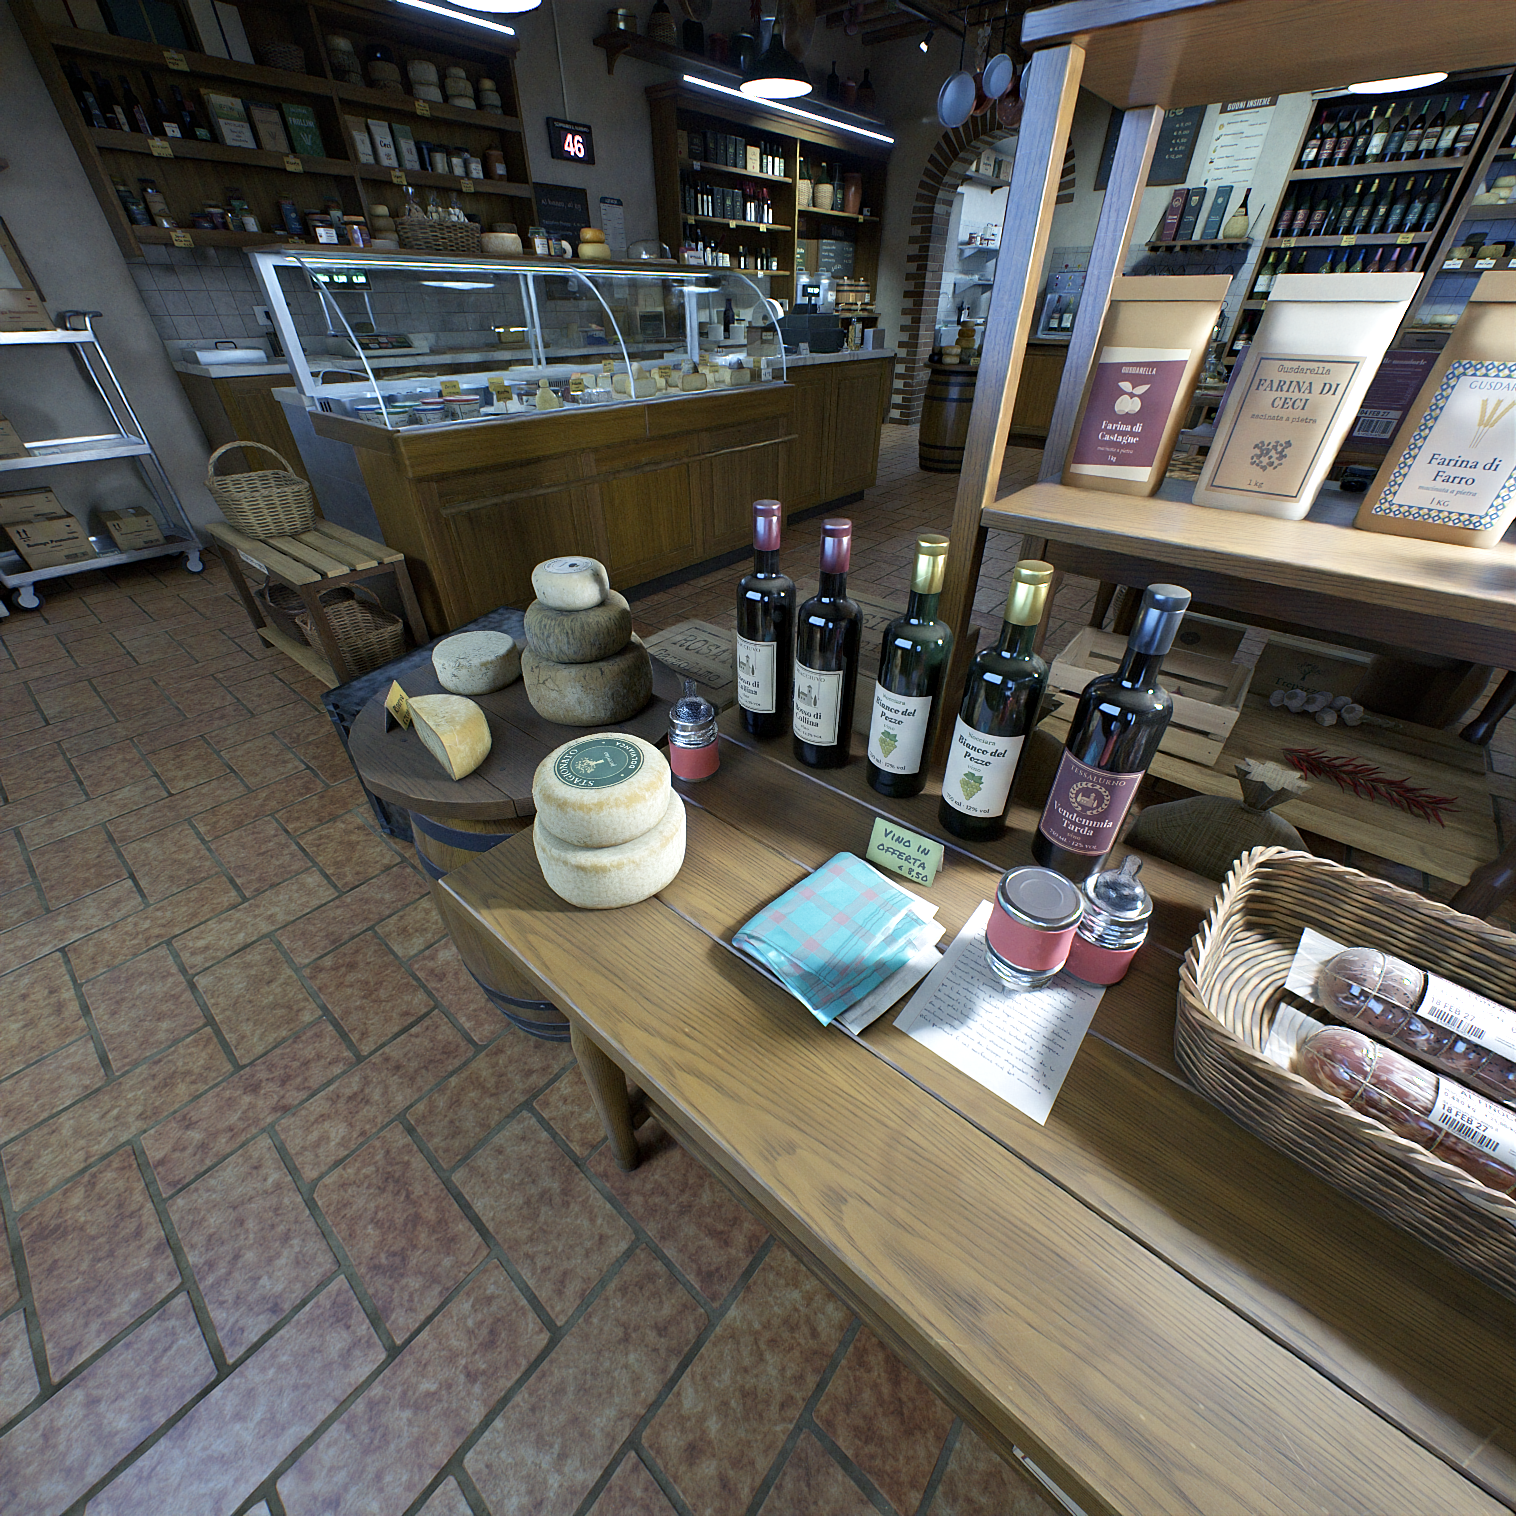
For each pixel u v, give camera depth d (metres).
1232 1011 0.537
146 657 2.564
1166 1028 0.531
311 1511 0.761
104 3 2.693
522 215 4.191
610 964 0.580
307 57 3.216
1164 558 0.633
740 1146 0.456
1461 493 0.596
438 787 0.836
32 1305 0.917
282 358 3.311
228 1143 1.092
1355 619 0.768
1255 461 0.679
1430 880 1.599
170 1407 0.832
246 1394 0.842
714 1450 0.803
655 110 4.637
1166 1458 0.334
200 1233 0.987
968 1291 0.389
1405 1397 0.352
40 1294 0.926
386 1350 0.879
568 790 0.576
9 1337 0.887
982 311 9.306
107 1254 0.965
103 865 1.625
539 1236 0.985
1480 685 2.058
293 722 2.176
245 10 3.061
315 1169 1.060
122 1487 0.776
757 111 4.979
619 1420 0.824
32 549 2.912
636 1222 1.002
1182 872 0.676
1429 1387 0.356
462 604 2.352
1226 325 5.252
